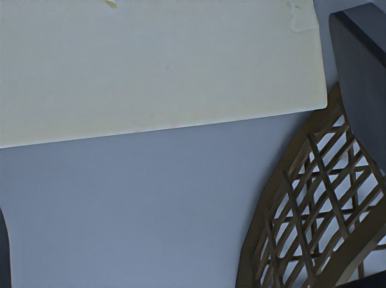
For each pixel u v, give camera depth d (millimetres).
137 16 239
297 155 276
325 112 273
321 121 273
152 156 282
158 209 287
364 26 145
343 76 158
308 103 246
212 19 239
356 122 159
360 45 142
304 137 275
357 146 281
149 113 247
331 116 274
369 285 94
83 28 240
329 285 199
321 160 252
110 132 248
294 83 244
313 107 246
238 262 292
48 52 242
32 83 244
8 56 242
